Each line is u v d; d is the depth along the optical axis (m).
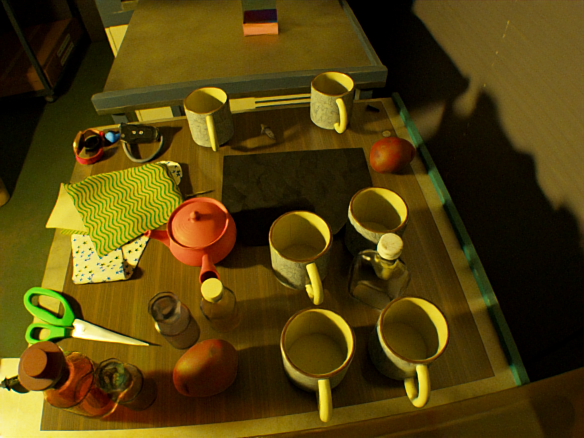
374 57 0.946
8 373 0.485
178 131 0.794
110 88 0.921
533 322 0.896
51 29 2.516
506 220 0.986
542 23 0.736
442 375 0.489
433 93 1.329
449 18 1.130
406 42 1.495
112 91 0.858
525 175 0.884
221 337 0.527
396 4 1.530
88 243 0.621
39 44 2.380
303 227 0.574
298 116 0.817
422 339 0.514
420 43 1.369
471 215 1.172
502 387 0.475
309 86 0.904
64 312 0.546
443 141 1.304
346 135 0.779
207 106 0.768
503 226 1.003
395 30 1.589
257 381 0.490
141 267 0.596
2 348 1.371
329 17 1.134
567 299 0.768
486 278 0.562
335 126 0.764
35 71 2.152
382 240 0.439
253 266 0.596
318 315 0.469
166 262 0.601
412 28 1.416
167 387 0.483
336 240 0.624
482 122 1.046
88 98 2.384
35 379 0.344
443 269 0.588
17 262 1.622
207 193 0.688
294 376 0.438
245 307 0.555
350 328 0.440
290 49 1.012
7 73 2.166
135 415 0.460
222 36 1.066
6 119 2.292
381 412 0.463
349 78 0.749
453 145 1.236
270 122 0.806
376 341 0.456
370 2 1.852
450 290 0.566
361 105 0.840
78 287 0.573
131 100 0.861
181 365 0.449
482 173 1.081
